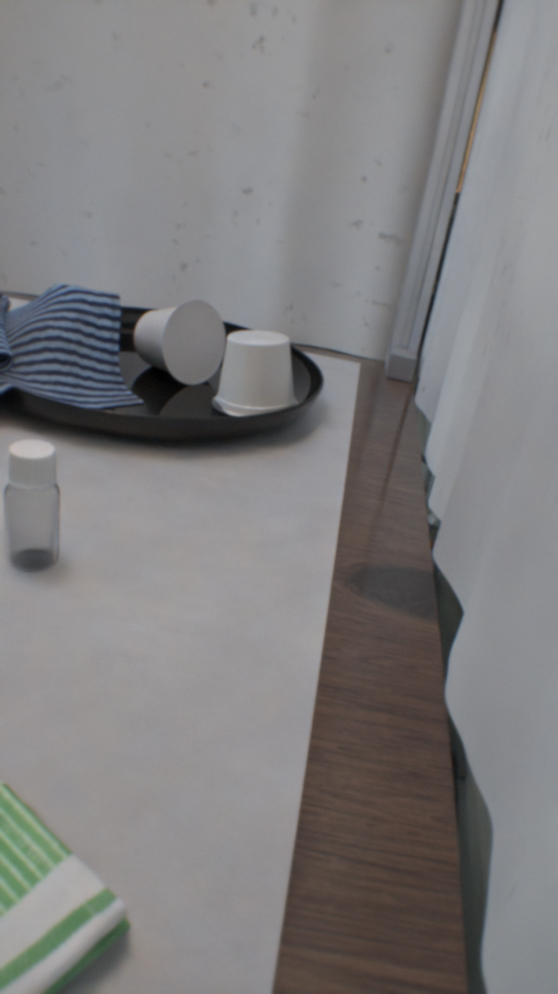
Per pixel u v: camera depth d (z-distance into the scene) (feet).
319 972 0.833
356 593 1.610
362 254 3.266
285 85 2.966
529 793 0.933
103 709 1.173
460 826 3.885
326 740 1.194
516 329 1.470
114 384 2.456
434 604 1.618
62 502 1.758
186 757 1.111
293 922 0.890
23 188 3.345
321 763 1.146
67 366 2.318
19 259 3.503
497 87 2.337
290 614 1.496
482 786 1.134
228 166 3.189
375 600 1.596
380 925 0.902
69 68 3.069
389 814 1.072
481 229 2.397
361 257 3.273
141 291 3.476
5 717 1.119
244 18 2.896
